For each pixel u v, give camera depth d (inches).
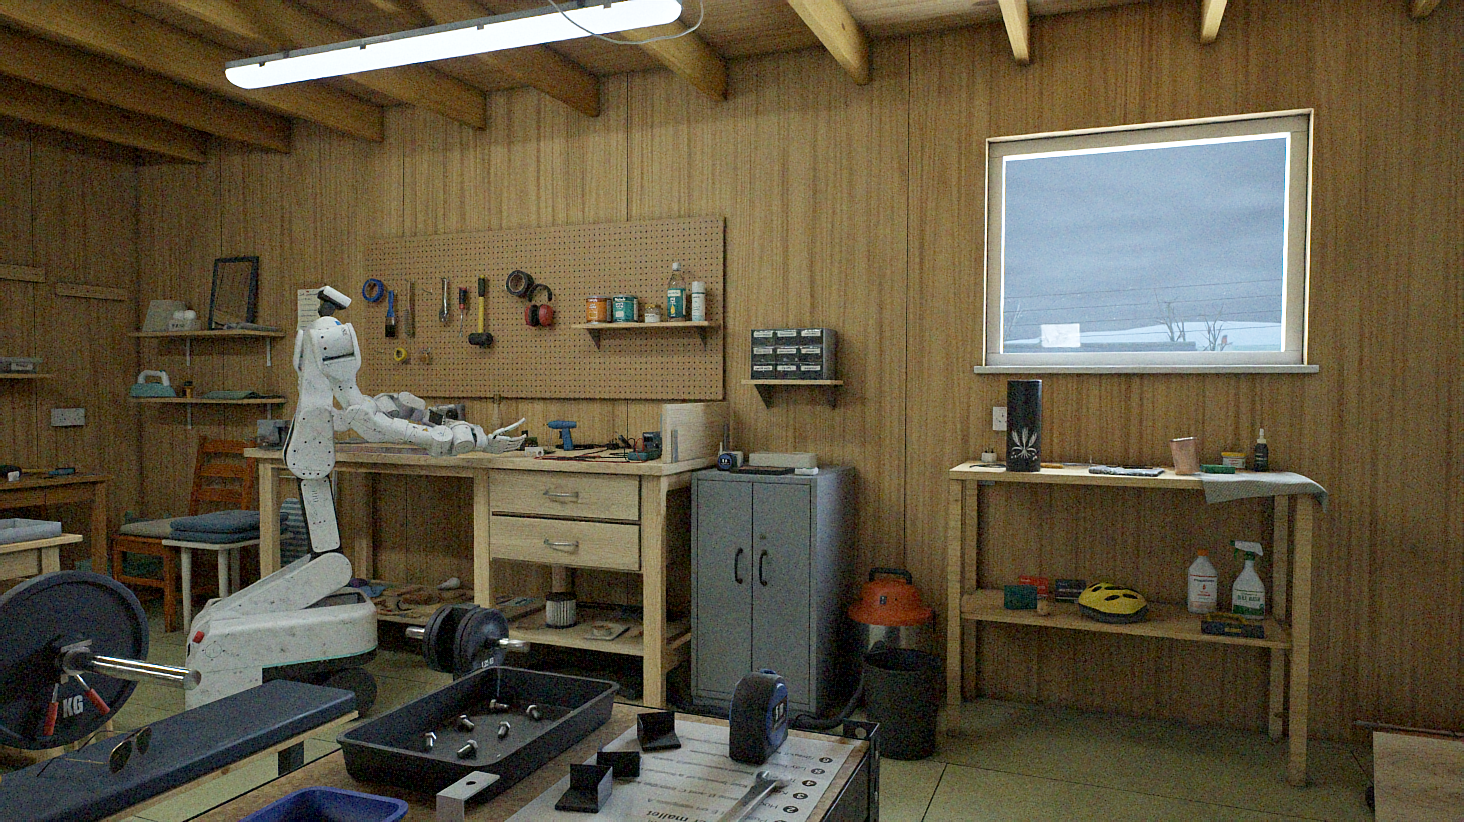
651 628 130.07
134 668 45.61
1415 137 115.72
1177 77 125.43
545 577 165.75
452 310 170.18
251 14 121.58
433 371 172.24
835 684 130.84
